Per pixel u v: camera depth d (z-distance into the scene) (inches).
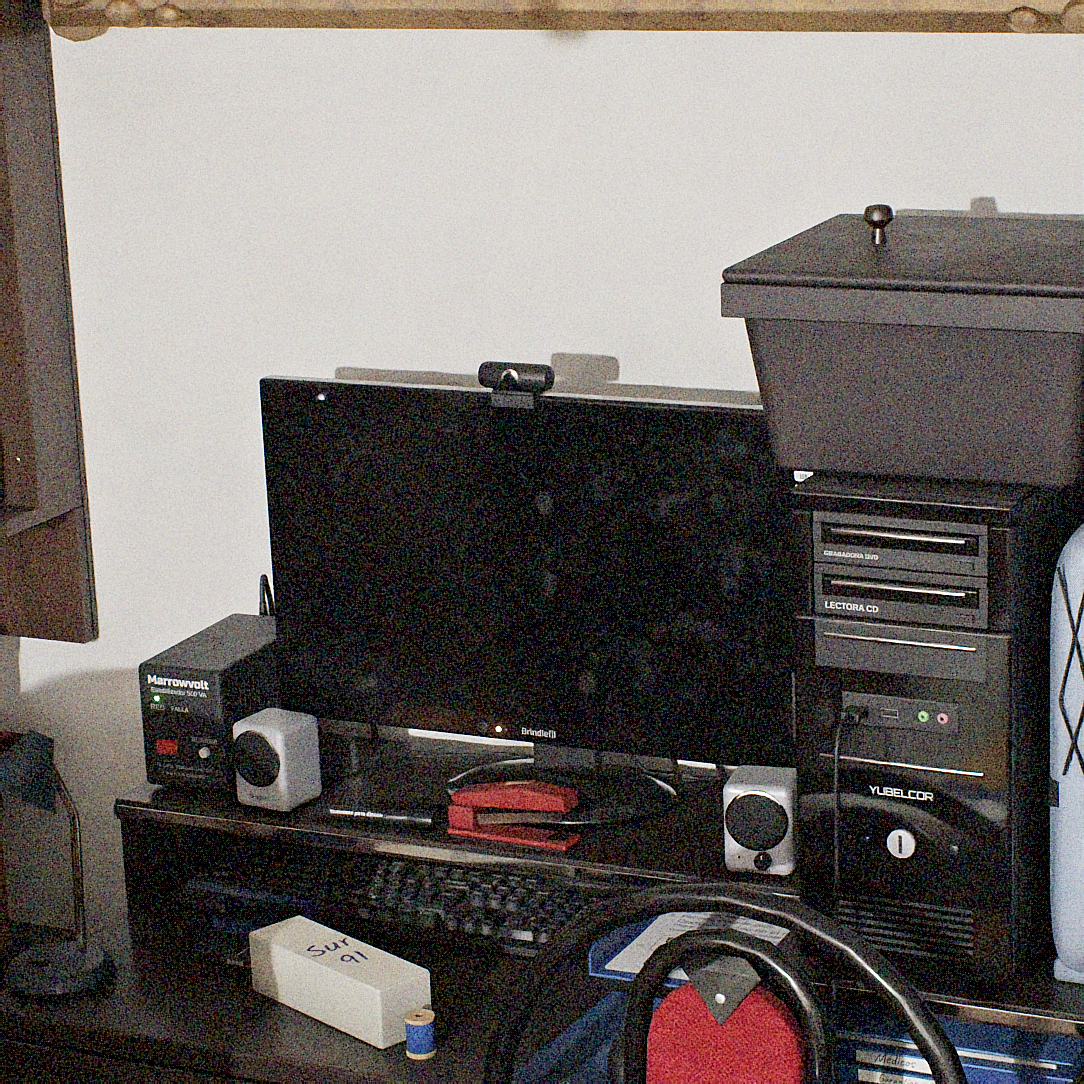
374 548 118.02
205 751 119.89
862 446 98.25
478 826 115.42
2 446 129.35
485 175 120.41
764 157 115.17
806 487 97.75
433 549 116.88
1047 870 101.04
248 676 121.00
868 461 98.37
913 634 97.01
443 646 117.79
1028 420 95.55
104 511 132.41
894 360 96.63
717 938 95.76
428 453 115.91
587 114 117.86
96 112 127.48
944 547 95.75
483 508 115.48
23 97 126.10
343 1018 109.93
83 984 114.11
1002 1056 100.64
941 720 97.32
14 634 134.70
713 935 95.87
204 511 130.15
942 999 99.64
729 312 97.96
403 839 115.58
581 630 114.98
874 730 98.52
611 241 118.77
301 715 118.97
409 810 116.35
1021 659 96.73
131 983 115.25
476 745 127.21
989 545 95.18
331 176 123.41
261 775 118.08
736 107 115.15
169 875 123.79
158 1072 110.69
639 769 121.50
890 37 111.88
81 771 136.51
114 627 133.73
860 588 97.38
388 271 123.37
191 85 125.17
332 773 122.83
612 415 112.16
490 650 116.93
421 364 123.79
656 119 116.68
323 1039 109.67
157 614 132.56
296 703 121.45
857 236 102.42
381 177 122.44
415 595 117.75
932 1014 93.45
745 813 109.32
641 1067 97.69
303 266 125.03
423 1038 107.55
